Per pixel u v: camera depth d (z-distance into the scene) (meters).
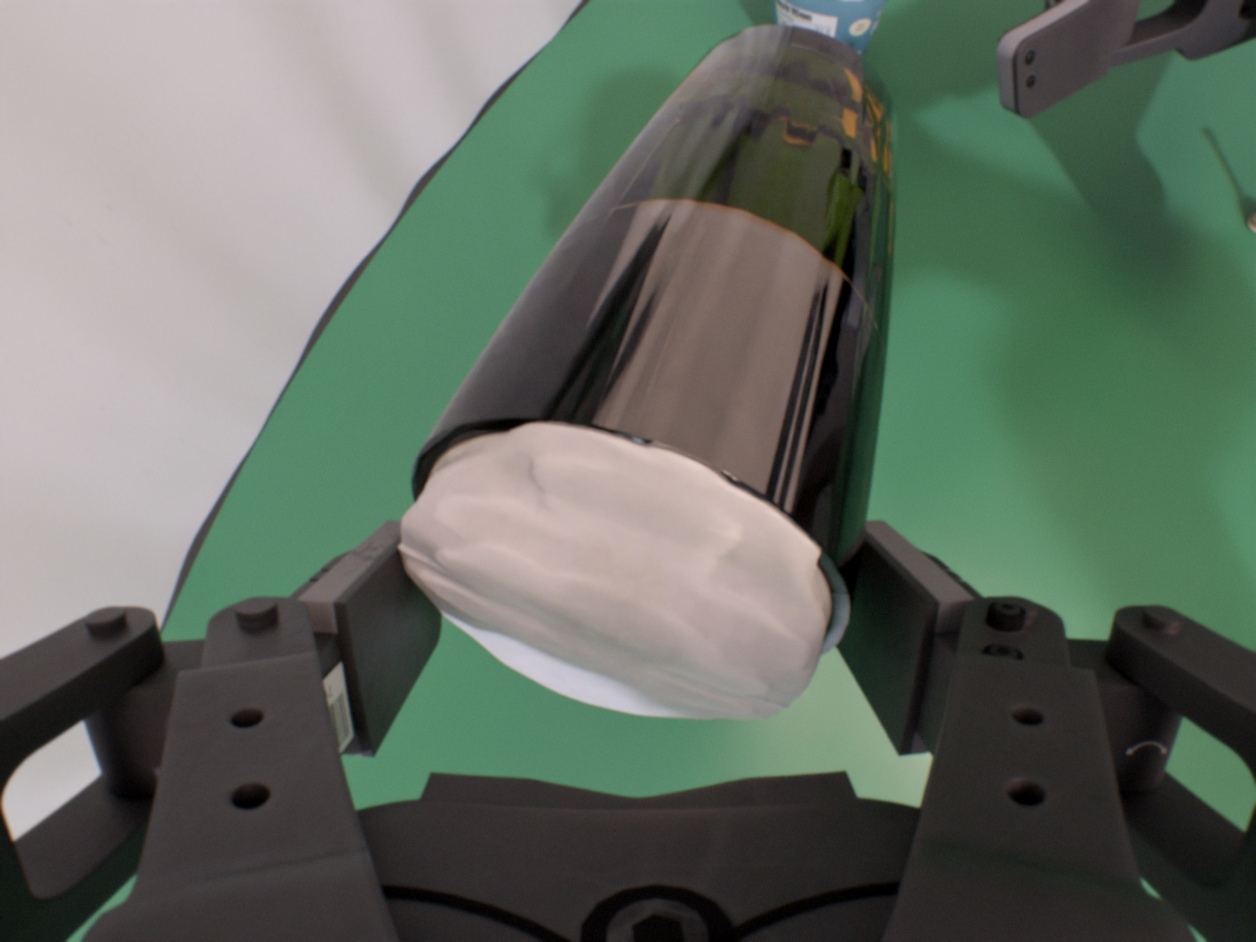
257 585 0.404
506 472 0.078
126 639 0.057
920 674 0.076
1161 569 0.351
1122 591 0.351
